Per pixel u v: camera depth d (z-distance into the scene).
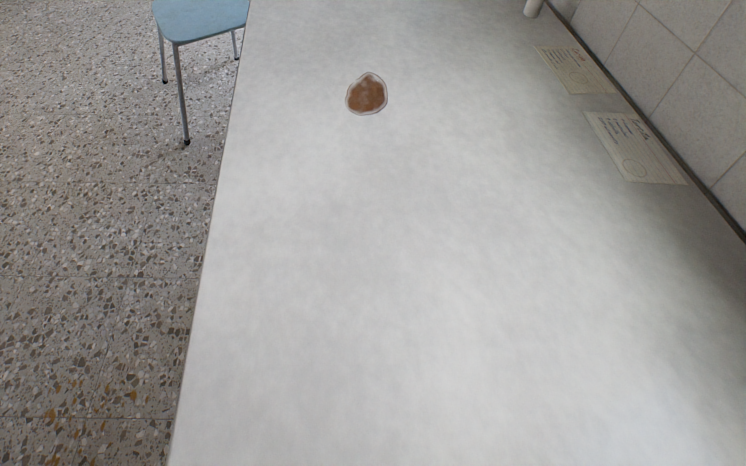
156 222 1.446
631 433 0.439
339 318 0.519
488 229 0.610
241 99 0.808
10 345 1.164
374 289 0.546
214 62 2.101
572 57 0.915
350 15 1.033
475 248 0.589
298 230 0.606
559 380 0.473
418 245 0.591
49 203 1.497
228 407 0.452
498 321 0.518
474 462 0.421
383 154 0.711
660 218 0.626
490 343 0.500
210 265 0.567
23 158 1.645
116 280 1.299
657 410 0.454
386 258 0.577
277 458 0.422
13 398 1.075
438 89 0.835
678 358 0.491
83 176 1.585
